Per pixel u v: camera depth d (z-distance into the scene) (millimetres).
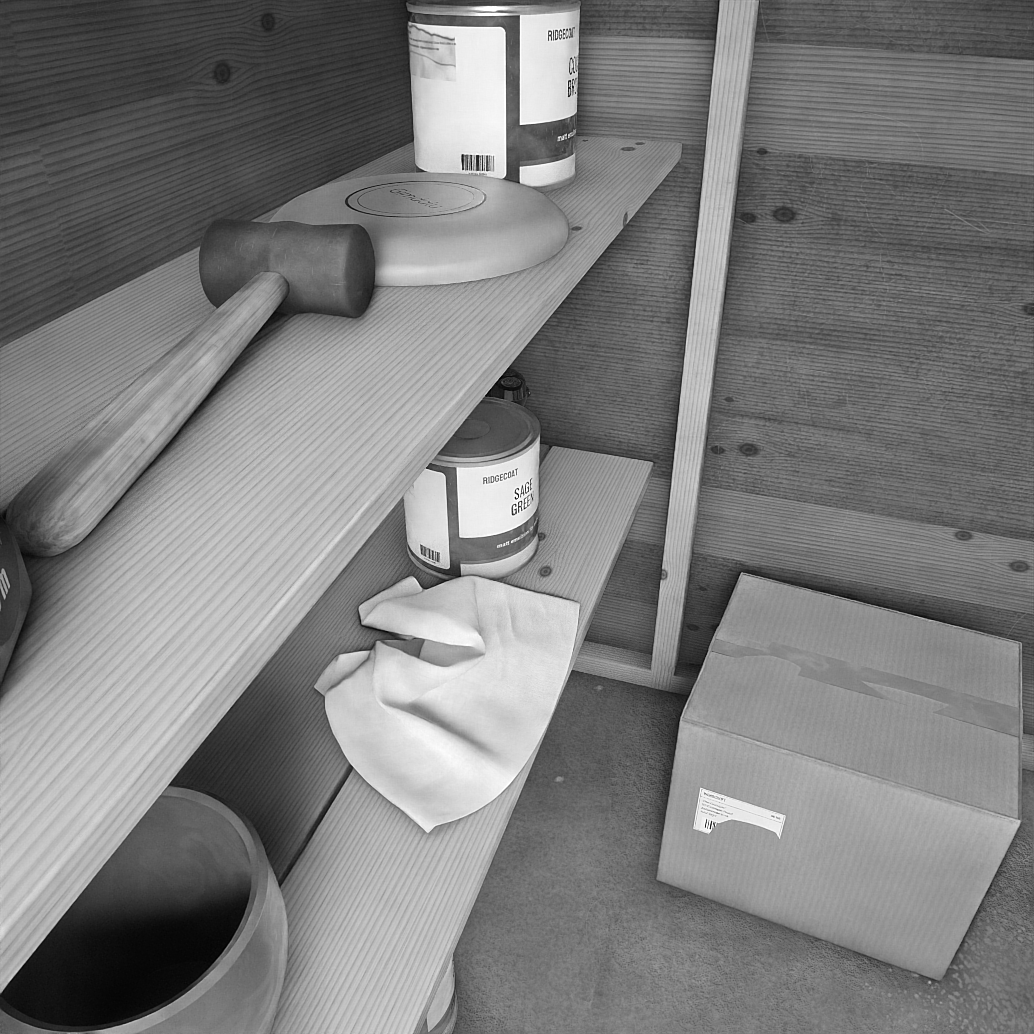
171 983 635
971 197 1001
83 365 526
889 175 1018
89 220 655
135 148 685
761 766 1009
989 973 1072
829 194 1049
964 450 1155
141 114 684
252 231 558
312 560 365
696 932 1128
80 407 480
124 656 318
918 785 942
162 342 553
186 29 712
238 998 497
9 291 599
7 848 251
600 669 1504
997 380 1096
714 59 979
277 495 406
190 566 362
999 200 993
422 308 596
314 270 546
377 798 786
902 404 1151
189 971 643
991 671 1084
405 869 727
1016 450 1133
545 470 1246
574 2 830
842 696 1052
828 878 1053
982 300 1054
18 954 237
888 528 1247
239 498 404
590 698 1472
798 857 1056
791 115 1018
